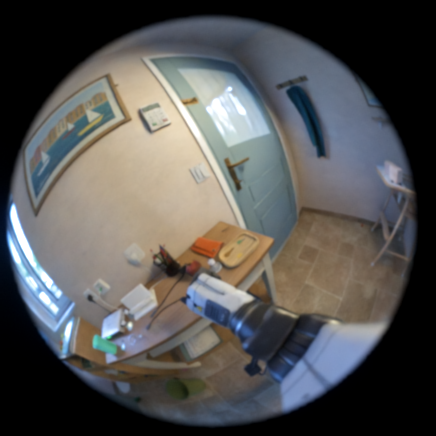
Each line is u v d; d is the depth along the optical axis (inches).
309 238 41.85
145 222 18.77
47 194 5.74
